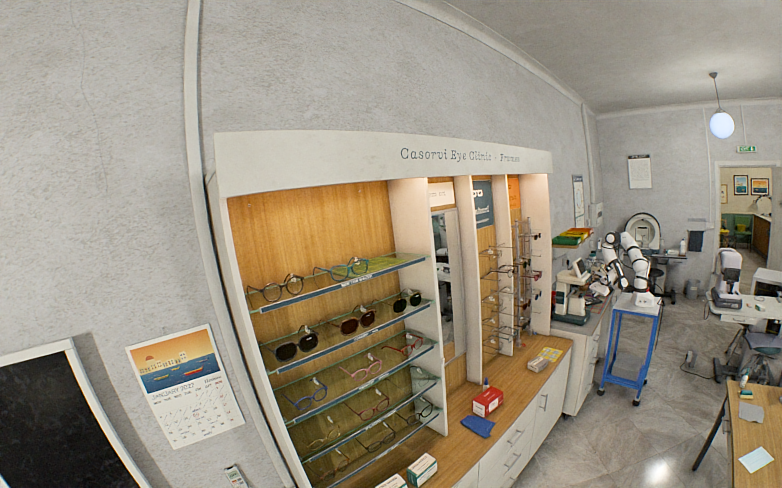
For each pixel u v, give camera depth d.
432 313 1.128
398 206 1.156
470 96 1.607
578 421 1.883
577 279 1.838
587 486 1.287
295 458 0.725
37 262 0.452
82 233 0.544
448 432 1.242
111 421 0.565
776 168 1.868
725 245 4.645
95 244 0.571
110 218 0.598
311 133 0.689
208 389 0.780
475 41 1.651
